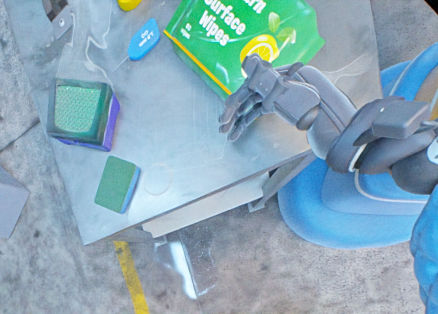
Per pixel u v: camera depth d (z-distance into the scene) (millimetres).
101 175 541
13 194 1492
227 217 1216
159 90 463
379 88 365
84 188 562
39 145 1505
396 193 675
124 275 1496
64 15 493
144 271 1442
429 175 245
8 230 1682
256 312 1267
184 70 442
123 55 472
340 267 1100
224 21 370
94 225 575
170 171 487
